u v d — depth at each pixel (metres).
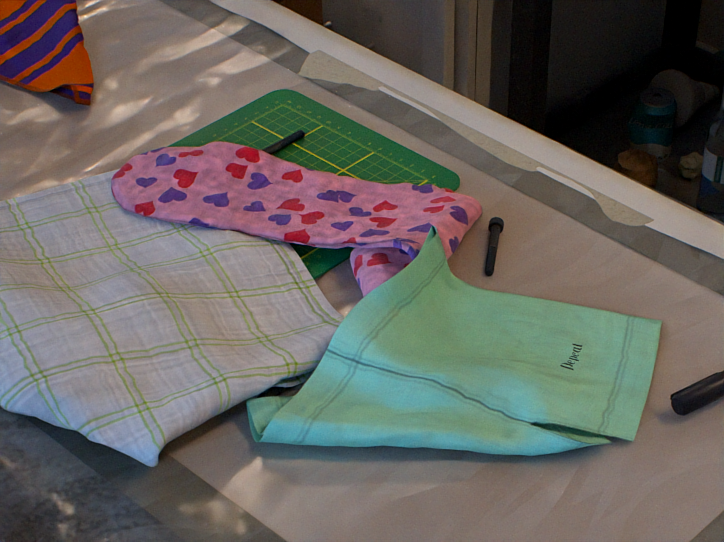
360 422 0.831
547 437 0.834
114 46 1.154
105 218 0.988
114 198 1.005
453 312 0.924
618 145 2.474
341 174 1.032
